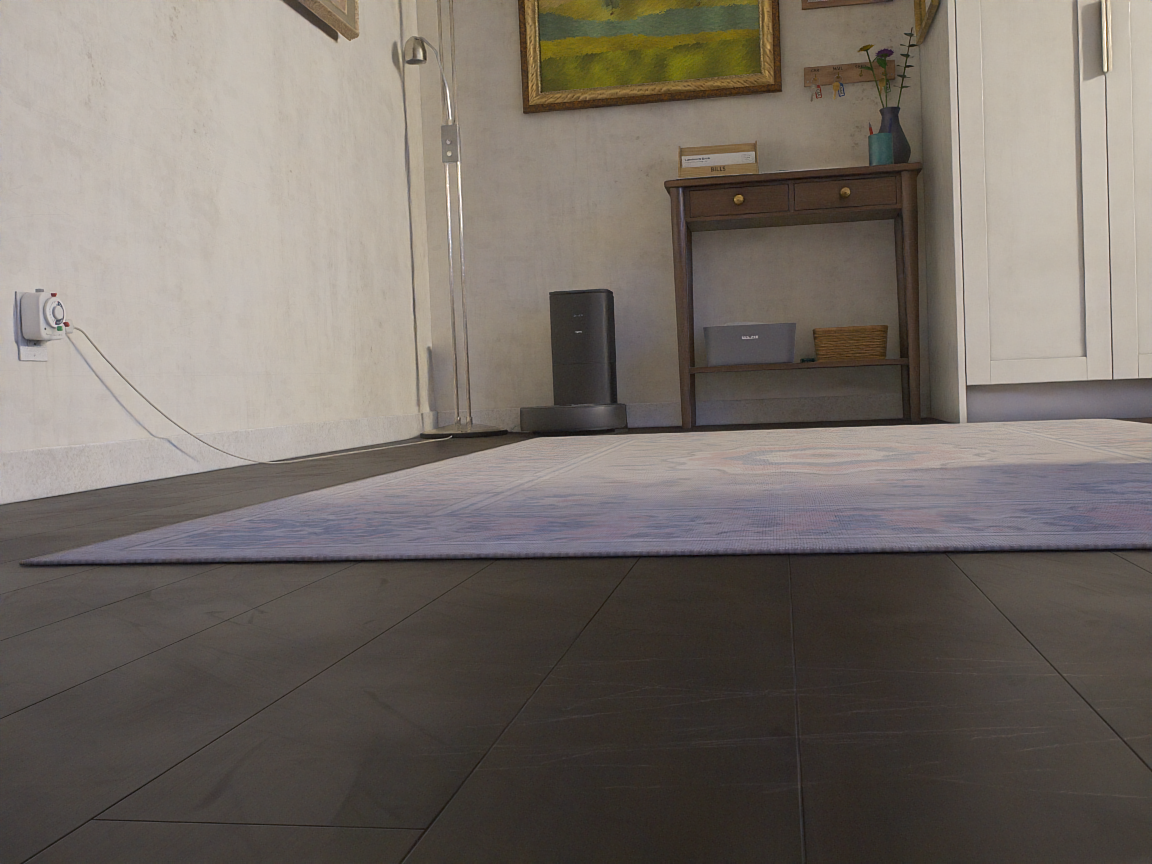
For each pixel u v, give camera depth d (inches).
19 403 74.30
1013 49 124.37
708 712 20.26
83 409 81.10
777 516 47.25
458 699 21.80
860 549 37.59
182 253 95.39
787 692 21.34
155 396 90.51
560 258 159.33
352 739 19.53
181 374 94.56
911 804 15.54
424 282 160.73
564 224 159.03
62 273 79.25
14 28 75.10
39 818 16.37
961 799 15.64
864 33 150.94
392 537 45.53
